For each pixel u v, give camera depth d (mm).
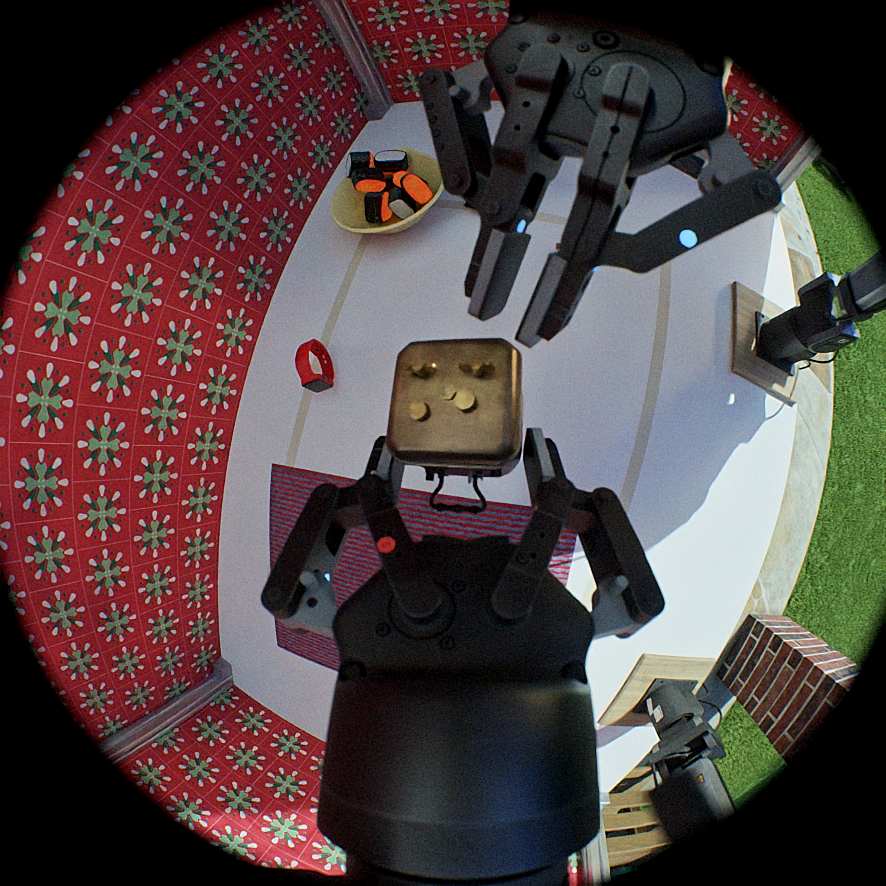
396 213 417
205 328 381
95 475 241
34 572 126
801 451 911
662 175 370
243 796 233
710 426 360
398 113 472
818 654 453
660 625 361
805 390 907
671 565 364
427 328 439
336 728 51
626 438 385
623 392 387
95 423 233
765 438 337
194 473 429
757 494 338
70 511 199
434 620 85
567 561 391
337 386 462
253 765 318
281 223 440
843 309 147
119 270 207
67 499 195
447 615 87
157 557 358
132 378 279
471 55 313
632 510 380
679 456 369
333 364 465
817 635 768
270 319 495
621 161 57
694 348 367
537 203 97
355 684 58
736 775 719
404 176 364
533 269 413
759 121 178
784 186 256
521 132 66
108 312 214
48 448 164
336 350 465
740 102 169
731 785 717
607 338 393
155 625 340
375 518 109
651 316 380
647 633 365
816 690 326
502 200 87
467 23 230
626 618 87
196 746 286
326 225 483
